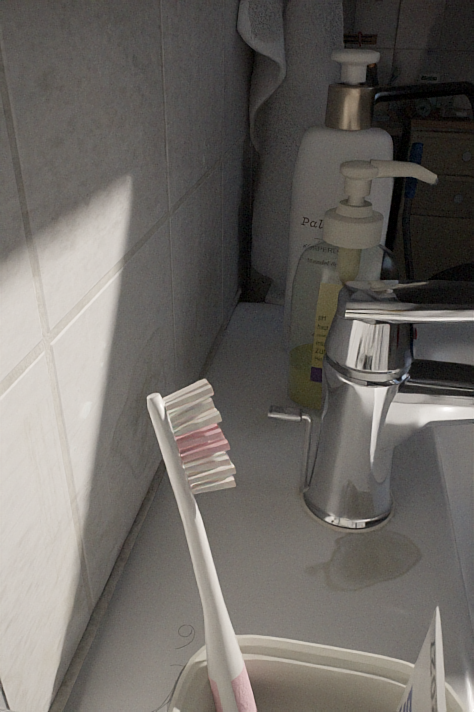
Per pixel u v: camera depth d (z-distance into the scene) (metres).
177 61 0.319
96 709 0.251
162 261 0.330
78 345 0.229
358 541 0.334
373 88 0.402
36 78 0.178
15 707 0.208
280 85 0.525
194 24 0.344
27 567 0.206
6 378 0.180
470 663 0.273
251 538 0.335
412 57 2.122
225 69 0.440
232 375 0.485
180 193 0.352
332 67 0.575
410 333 0.292
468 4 2.016
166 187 0.324
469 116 1.979
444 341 0.543
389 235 2.335
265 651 0.166
